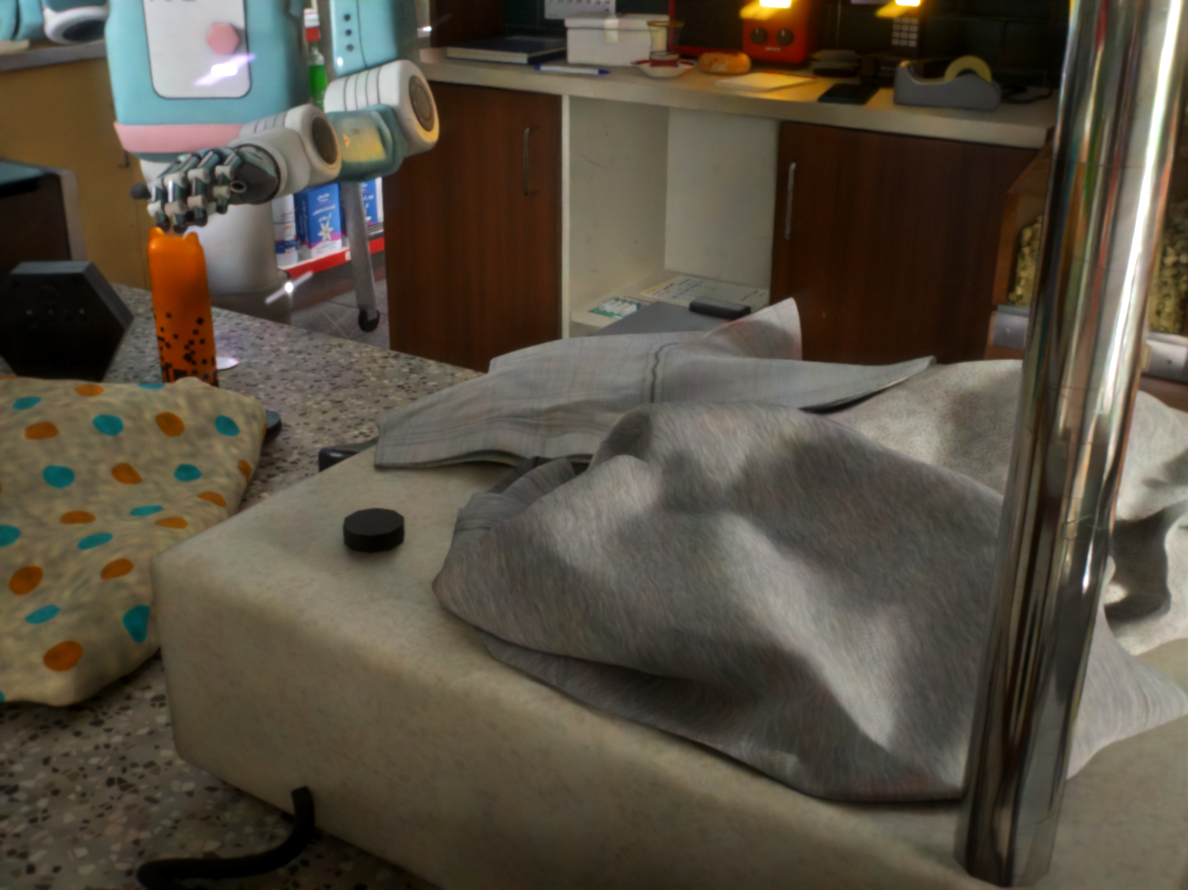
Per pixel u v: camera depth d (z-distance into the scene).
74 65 2.998
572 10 2.568
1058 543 0.283
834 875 0.345
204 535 0.483
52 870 0.466
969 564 0.400
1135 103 0.247
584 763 0.382
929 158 1.910
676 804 0.368
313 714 0.445
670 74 2.179
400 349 2.602
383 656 0.416
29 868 0.466
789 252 2.080
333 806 0.456
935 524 0.420
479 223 2.394
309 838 0.455
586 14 2.324
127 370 0.924
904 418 0.492
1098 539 0.284
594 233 2.391
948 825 0.340
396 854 0.445
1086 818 0.343
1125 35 0.243
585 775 0.383
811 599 0.406
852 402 0.524
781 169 2.041
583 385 0.576
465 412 0.565
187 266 0.819
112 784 0.510
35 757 0.525
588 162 2.323
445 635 0.423
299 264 3.932
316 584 0.452
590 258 2.398
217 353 0.957
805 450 0.470
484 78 2.285
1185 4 0.240
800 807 0.348
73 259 1.051
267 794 0.476
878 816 0.343
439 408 0.573
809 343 2.114
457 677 0.403
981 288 1.932
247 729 0.469
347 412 0.857
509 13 2.654
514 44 2.400
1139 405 0.463
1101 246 0.258
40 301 0.865
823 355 2.107
